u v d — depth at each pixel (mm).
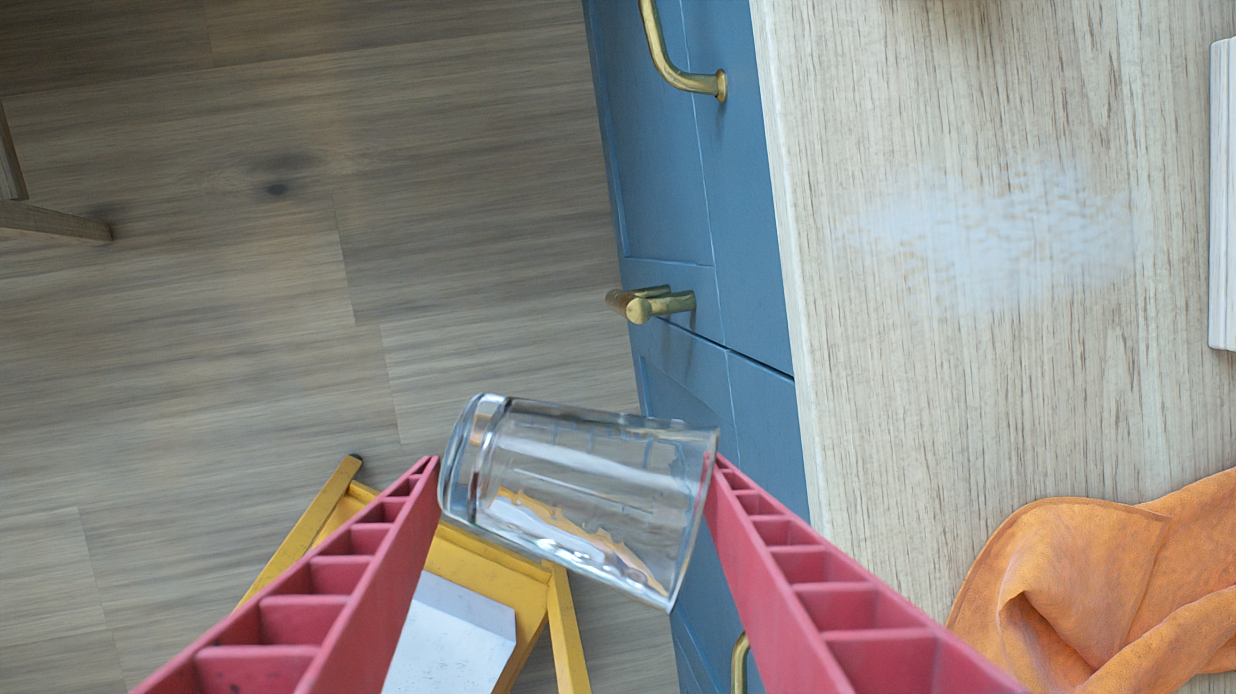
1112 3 437
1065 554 446
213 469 1200
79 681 1210
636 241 996
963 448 455
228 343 1183
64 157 1125
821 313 436
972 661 109
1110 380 463
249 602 126
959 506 459
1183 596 481
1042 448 462
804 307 434
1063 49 436
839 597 131
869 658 116
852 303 437
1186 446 474
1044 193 444
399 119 1178
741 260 543
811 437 449
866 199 432
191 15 1126
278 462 1211
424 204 1196
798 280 433
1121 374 463
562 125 1209
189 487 1199
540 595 1132
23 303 1140
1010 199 442
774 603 134
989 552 462
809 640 115
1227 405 475
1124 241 454
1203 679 495
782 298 473
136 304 1160
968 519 461
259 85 1148
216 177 1155
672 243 790
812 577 147
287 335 1192
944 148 434
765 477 569
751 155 487
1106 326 458
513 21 1183
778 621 132
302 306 1190
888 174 432
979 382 452
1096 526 460
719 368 650
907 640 115
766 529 162
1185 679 482
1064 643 476
